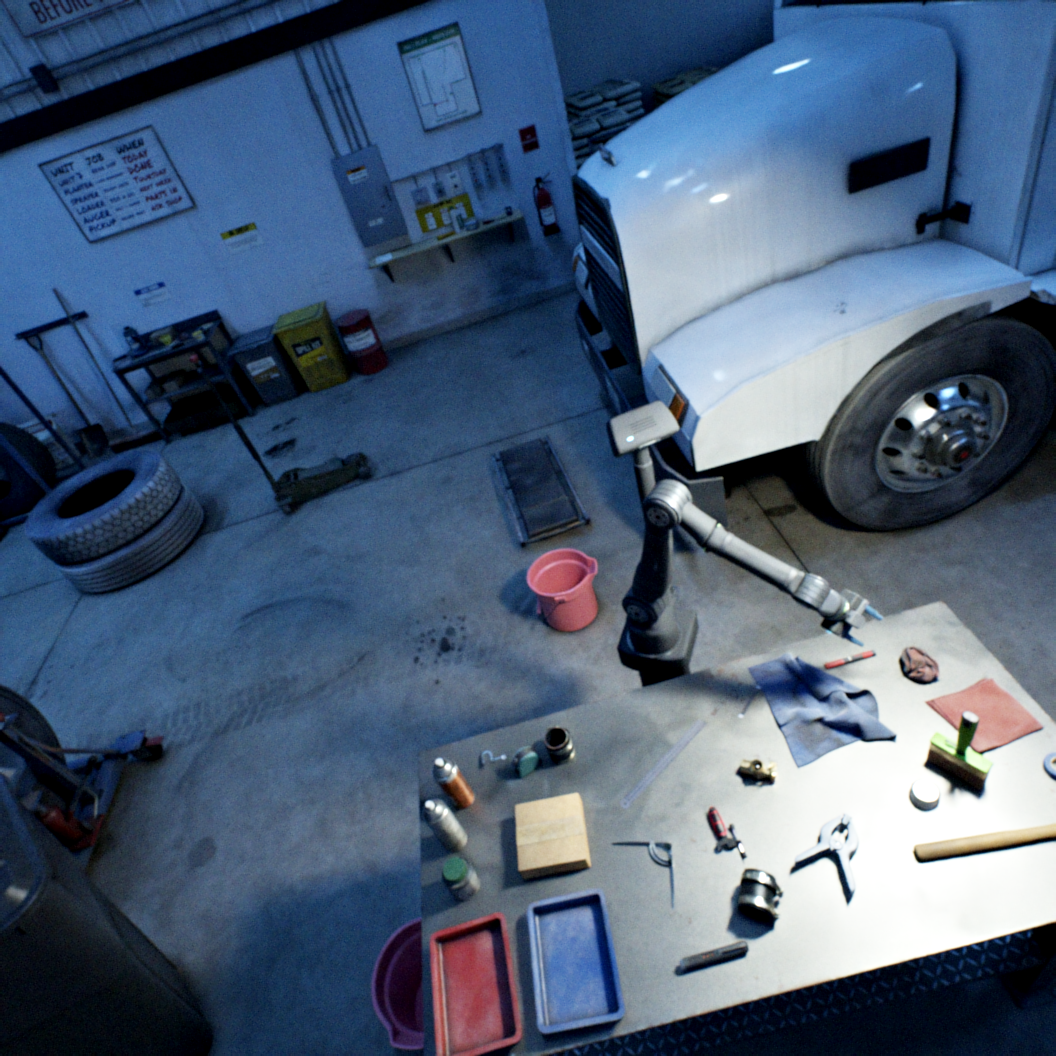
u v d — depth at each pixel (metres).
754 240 2.802
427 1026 1.447
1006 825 1.442
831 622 1.620
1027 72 2.241
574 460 4.459
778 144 2.597
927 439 2.795
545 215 6.173
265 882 2.750
